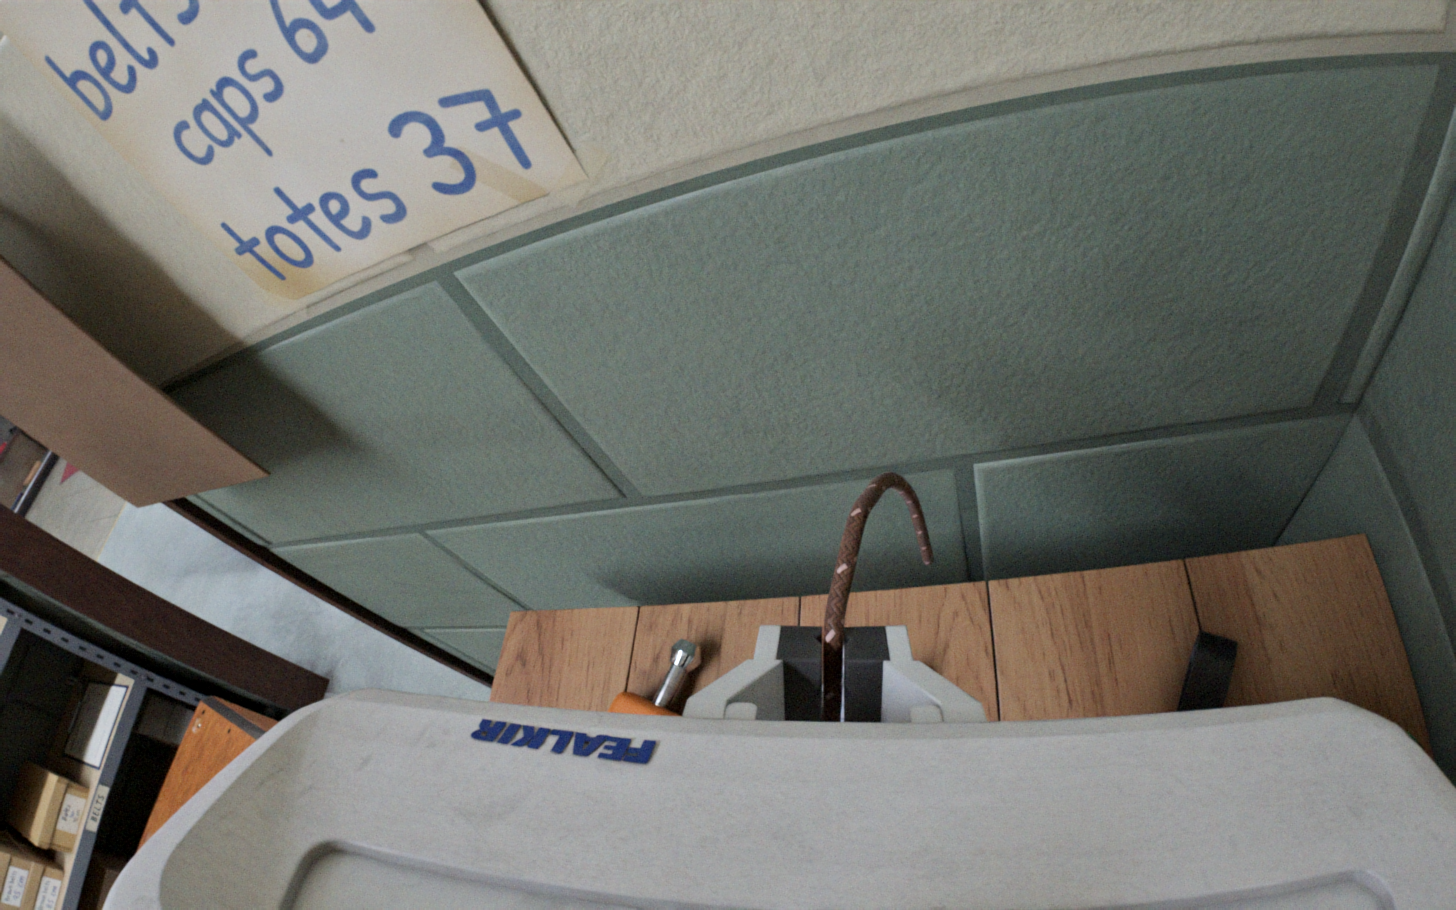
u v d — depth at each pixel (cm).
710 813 8.6
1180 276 25.9
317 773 9.3
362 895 7.4
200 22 19.1
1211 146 20.6
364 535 58.2
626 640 46.1
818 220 26.4
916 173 24.0
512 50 21.3
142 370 39.2
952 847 7.6
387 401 39.8
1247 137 19.9
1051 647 35.0
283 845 7.8
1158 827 7.2
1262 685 29.0
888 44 20.0
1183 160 21.4
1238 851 6.5
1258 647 30.1
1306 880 5.9
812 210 26.0
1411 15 14.1
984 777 8.7
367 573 65.9
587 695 44.7
